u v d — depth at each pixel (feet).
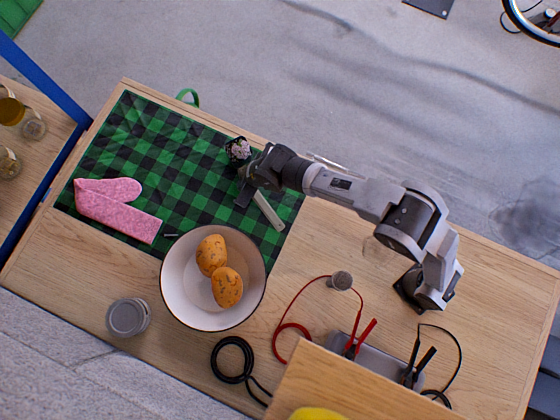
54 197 3.053
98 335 2.821
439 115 6.476
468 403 2.746
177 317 2.676
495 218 6.084
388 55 6.723
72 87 6.509
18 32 6.719
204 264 2.720
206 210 3.038
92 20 6.812
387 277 2.943
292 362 1.382
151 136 3.176
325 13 6.901
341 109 6.476
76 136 3.247
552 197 6.175
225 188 3.081
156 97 3.266
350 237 3.010
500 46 6.797
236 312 2.792
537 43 6.824
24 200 3.043
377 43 6.775
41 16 6.821
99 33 6.753
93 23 6.798
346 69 6.649
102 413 1.774
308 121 6.419
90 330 2.828
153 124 3.201
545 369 4.614
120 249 2.966
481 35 6.843
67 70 6.581
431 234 1.825
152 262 2.946
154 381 2.493
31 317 2.556
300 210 3.053
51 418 1.540
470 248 3.001
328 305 2.891
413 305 2.884
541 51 6.787
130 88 3.276
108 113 3.221
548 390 4.648
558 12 6.559
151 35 6.755
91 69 6.591
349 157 6.285
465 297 2.916
